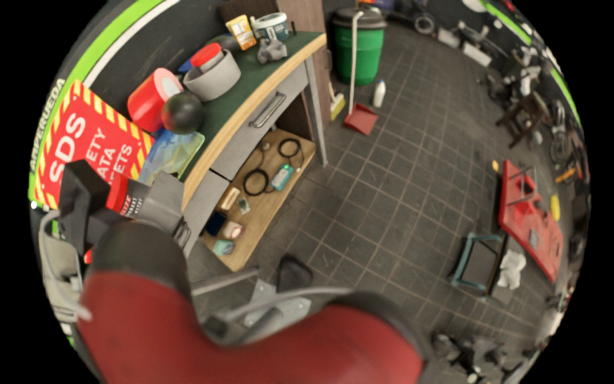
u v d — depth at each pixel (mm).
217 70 256
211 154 282
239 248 879
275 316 819
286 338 55
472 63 1303
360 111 1244
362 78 1224
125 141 233
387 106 1226
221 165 365
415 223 944
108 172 202
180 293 67
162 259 71
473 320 632
